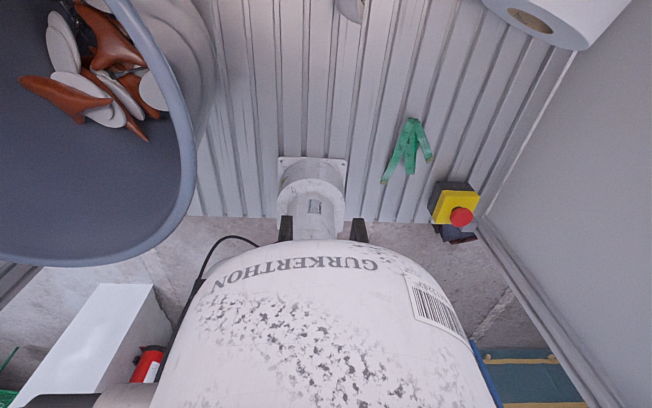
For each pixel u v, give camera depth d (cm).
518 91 45.5
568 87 43.4
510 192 55.0
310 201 44.3
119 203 33.2
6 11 31.5
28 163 32.4
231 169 52.4
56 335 217.0
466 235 131.4
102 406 5.7
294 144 49.8
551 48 42.4
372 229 159.7
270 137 48.8
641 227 33.2
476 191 57.8
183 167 21.4
